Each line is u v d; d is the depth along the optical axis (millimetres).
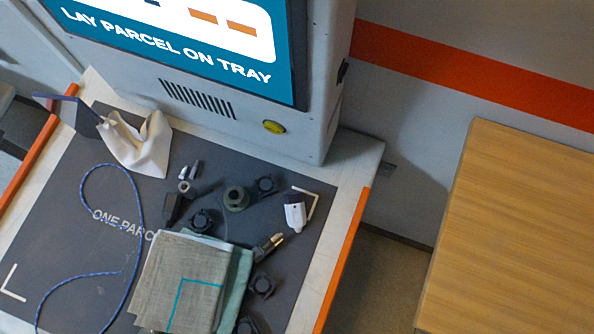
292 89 488
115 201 736
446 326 495
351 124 757
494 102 540
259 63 459
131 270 698
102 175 751
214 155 759
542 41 419
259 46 426
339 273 678
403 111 647
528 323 494
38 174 756
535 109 521
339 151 758
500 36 434
